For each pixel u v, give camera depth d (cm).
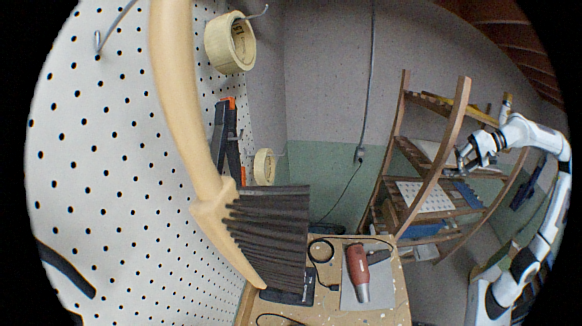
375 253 51.3
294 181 123.3
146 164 11.7
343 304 39.5
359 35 61.1
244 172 25.8
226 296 25.5
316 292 45.0
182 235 16.8
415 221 102.1
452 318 49.2
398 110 78.0
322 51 69.8
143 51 8.0
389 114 83.5
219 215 8.1
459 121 34.3
